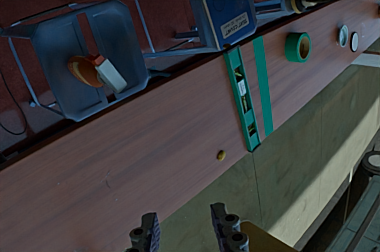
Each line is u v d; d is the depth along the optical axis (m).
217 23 1.032
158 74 1.687
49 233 0.497
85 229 0.549
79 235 0.543
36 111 1.368
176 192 0.697
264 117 0.872
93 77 0.622
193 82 0.647
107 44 0.798
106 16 0.774
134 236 0.193
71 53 0.736
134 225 0.633
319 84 1.082
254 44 0.757
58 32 0.698
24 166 0.442
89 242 0.562
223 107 0.735
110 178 0.563
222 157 0.765
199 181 0.744
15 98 1.283
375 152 5.784
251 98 0.805
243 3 1.097
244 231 2.769
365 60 1.444
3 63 1.206
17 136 1.329
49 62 0.700
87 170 0.524
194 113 0.673
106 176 0.555
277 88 0.883
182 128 0.659
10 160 0.441
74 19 0.715
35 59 1.305
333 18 1.048
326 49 1.059
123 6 0.796
